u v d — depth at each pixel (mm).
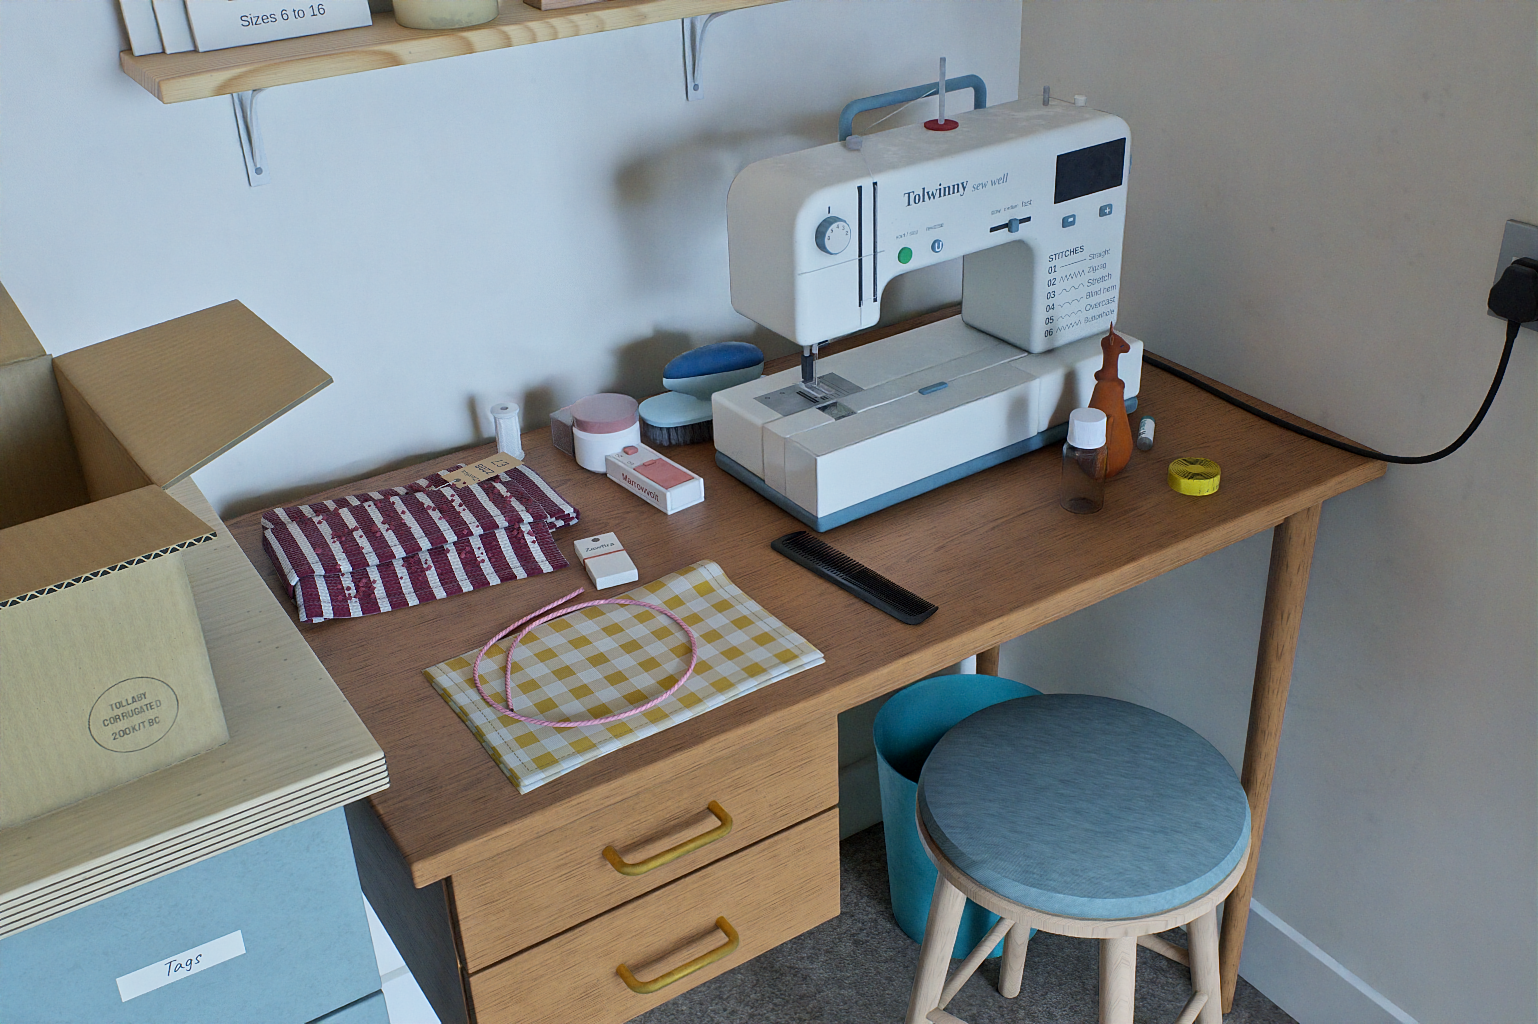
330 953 941
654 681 1168
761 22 1547
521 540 1338
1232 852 1395
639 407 1527
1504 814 1487
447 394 1522
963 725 1566
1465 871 1549
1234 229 1557
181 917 872
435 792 1066
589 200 1522
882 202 1284
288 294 1392
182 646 836
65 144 1241
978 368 1456
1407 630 1521
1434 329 1393
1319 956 1752
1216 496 1392
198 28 1208
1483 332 1352
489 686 1168
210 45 1216
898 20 1638
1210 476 1394
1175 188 1608
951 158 1315
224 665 945
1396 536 1498
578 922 1141
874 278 1311
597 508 1412
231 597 1014
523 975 1132
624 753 1097
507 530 1343
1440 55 1309
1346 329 1476
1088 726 1547
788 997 1872
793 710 1140
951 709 1982
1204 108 1544
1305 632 1638
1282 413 1535
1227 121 1524
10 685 787
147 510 750
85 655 805
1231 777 1481
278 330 1401
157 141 1278
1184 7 1527
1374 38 1358
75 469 992
